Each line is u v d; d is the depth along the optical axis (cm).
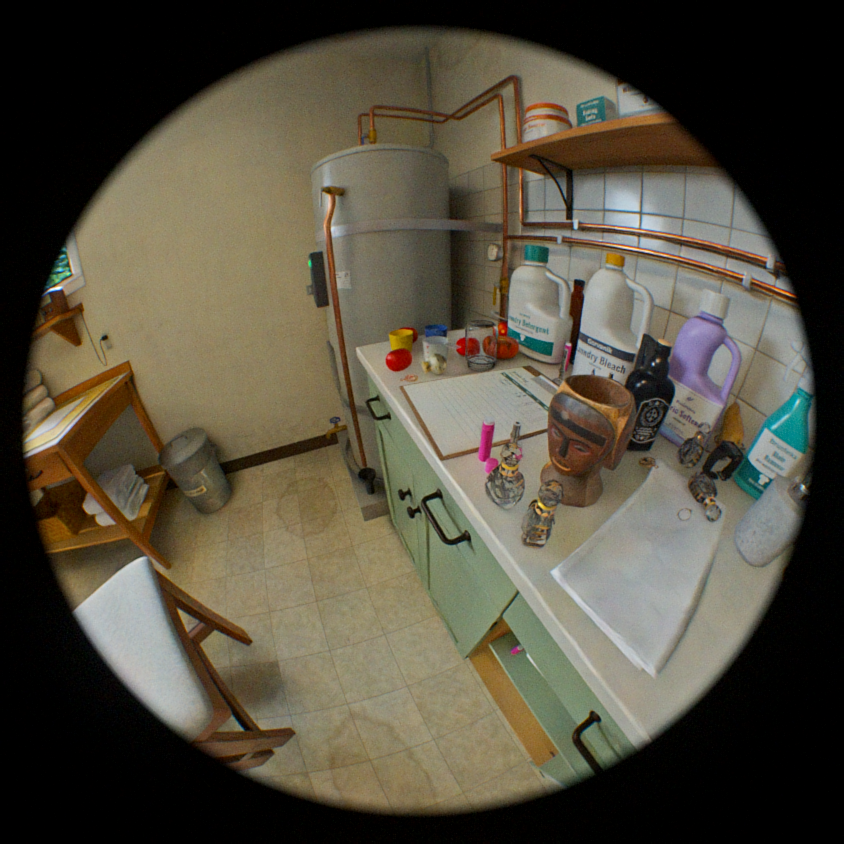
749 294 24.1
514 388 52.5
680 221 31.5
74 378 78.8
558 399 26.3
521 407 46.7
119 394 89.6
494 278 99.7
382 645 81.5
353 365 105.6
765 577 12.9
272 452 167.5
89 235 52.5
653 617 15.8
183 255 88.4
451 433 41.5
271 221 100.8
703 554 19.0
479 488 32.9
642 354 35.9
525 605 27.0
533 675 42.5
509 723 47.6
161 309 95.5
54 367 67.5
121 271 73.2
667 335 45.7
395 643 82.3
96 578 74.3
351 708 59.5
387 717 57.4
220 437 146.3
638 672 12.2
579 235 58.1
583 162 41.4
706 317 25.7
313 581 103.8
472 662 67.4
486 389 52.4
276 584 100.5
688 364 30.1
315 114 74.9
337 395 167.8
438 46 52.3
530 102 44.3
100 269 65.2
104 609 27.5
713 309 24.0
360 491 134.0
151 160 51.8
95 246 57.6
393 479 91.8
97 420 70.5
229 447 152.3
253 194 88.9
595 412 22.4
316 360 150.8
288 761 38.4
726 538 19.5
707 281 31.9
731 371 24.4
